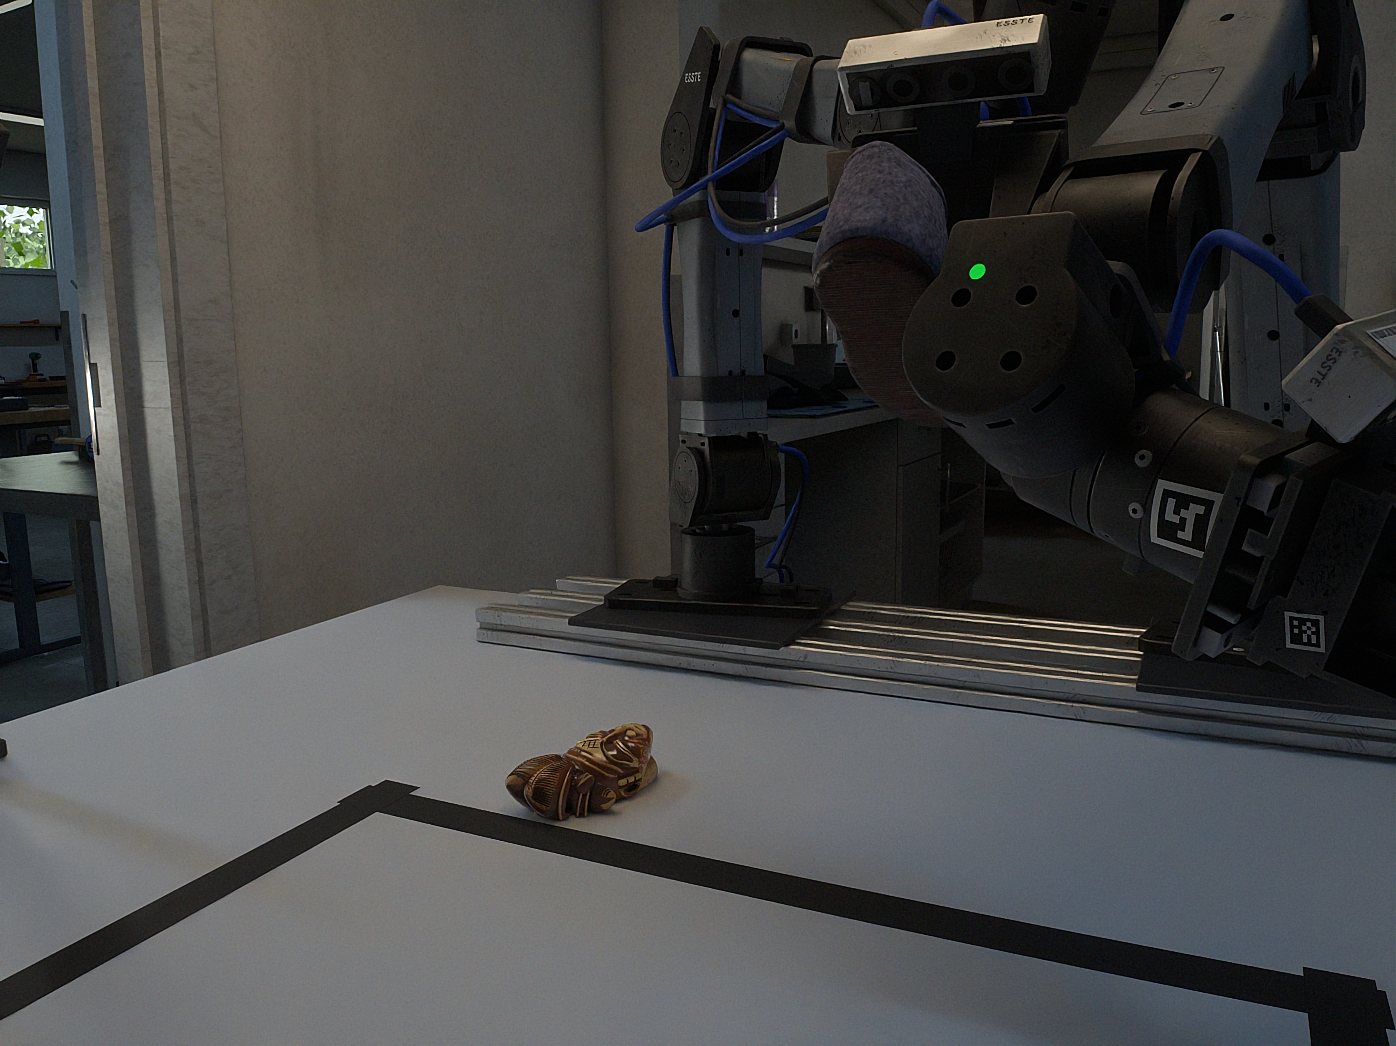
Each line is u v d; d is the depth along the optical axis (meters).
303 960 0.448
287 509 1.262
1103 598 4.440
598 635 0.883
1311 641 0.328
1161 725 0.698
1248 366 0.644
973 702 0.752
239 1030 0.400
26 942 0.460
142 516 1.166
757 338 0.858
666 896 0.500
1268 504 0.310
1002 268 0.338
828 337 4.585
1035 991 0.419
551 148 1.682
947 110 0.471
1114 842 0.544
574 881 0.515
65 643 3.863
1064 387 0.324
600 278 1.830
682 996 0.421
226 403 1.162
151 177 1.077
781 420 2.524
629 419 1.876
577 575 1.069
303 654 0.909
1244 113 0.434
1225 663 0.720
